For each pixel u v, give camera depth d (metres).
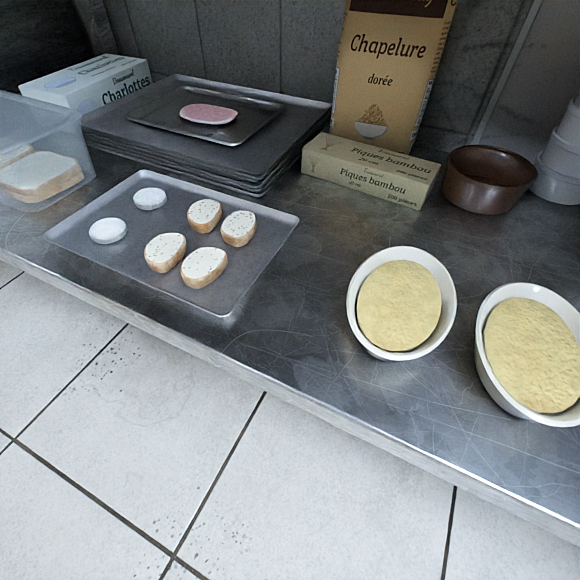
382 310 0.350
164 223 0.482
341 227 0.481
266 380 0.329
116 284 0.405
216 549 0.412
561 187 0.504
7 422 0.511
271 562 0.404
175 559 0.405
